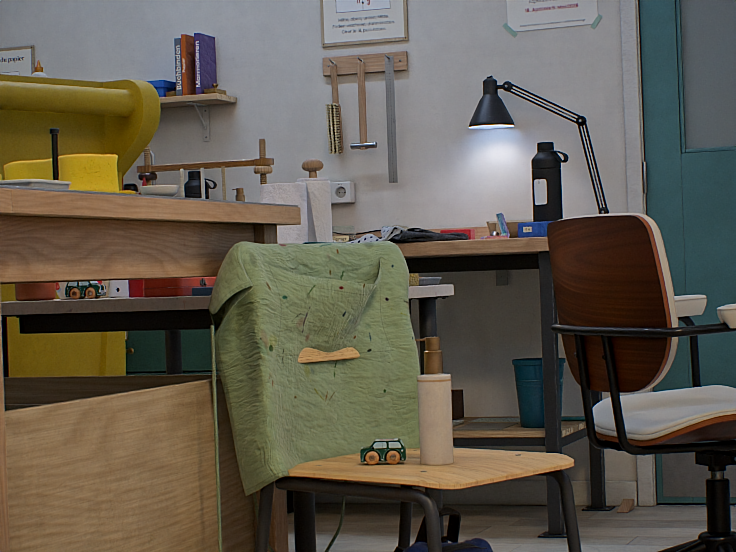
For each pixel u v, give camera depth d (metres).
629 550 4.821
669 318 3.445
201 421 2.991
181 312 3.466
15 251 2.409
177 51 6.085
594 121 5.751
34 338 4.481
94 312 3.531
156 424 2.833
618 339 3.580
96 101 4.480
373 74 6.003
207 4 6.206
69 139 4.572
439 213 5.930
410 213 5.964
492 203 5.869
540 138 5.812
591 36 5.751
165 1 6.260
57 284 3.662
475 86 5.884
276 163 6.125
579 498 5.766
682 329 3.419
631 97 5.696
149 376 3.245
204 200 2.866
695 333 3.425
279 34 6.116
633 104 5.694
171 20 6.253
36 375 4.484
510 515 5.601
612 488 5.730
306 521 3.338
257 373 2.945
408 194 5.966
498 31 5.855
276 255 3.029
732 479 5.617
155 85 6.122
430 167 5.939
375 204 6.006
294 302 3.013
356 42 6.015
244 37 6.160
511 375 5.853
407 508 3.250
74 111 4.450
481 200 5.881
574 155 5.774
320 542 5.174
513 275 5.847
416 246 5.201
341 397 3.145
